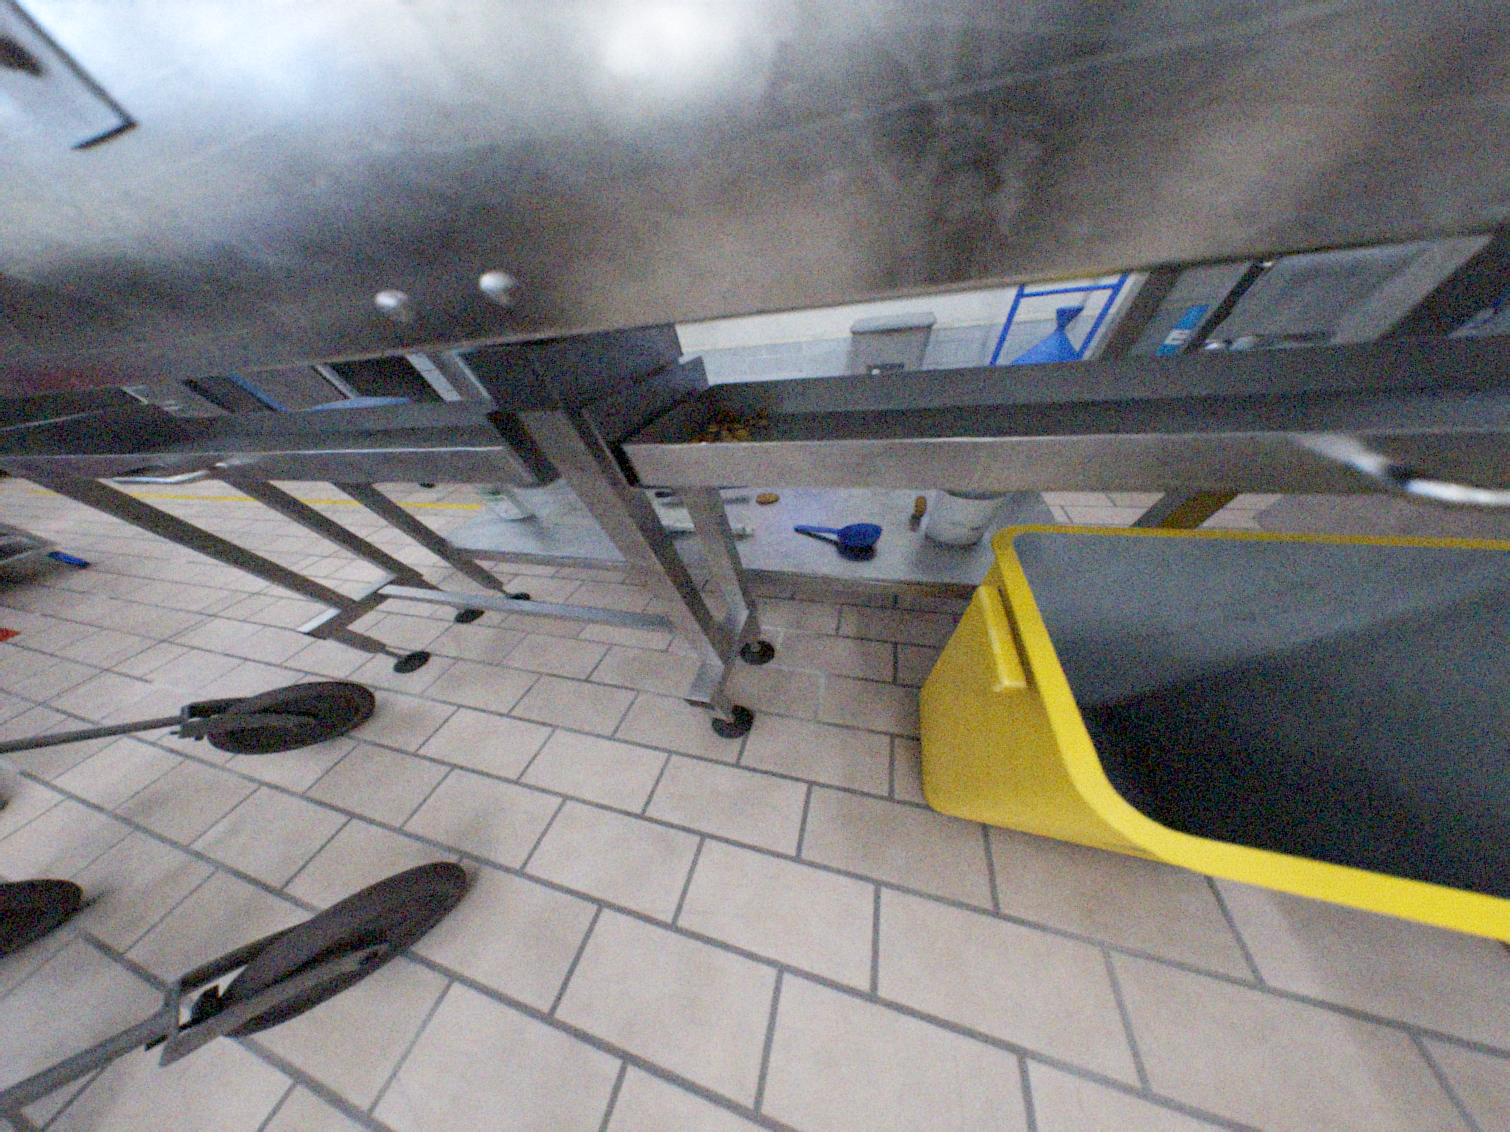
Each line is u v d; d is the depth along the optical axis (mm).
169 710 861
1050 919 443
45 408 453
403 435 413
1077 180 94
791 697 714
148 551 1604
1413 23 70
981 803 337
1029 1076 361
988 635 271
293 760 722
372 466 275
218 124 120
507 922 495
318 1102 395
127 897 566
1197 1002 385
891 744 624
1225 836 424
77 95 119
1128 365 241
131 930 533
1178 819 480
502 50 95
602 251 128
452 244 136
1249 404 230
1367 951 399
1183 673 480
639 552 307
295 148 121
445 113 107
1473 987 374
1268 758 398
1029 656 238
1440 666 297
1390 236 92
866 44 84
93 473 396
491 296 145
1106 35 77
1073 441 153
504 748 694
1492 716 270
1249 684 428
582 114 102
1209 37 75
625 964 452
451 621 1006
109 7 103
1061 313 1202
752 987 426
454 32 94
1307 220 92
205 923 530
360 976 441
